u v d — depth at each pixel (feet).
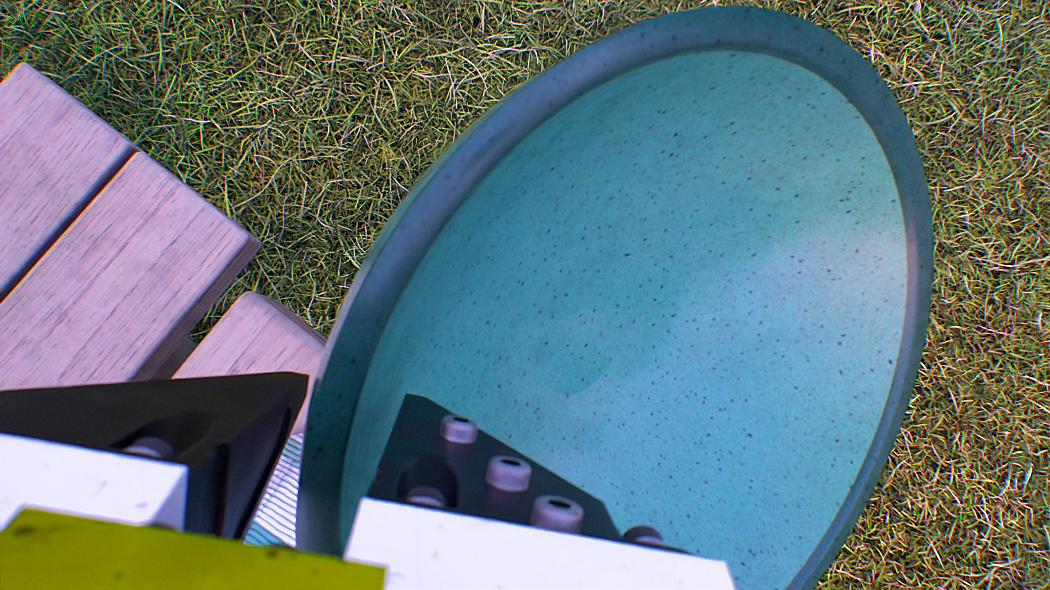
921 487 3.385
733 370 0.744
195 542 0.190
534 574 0.256
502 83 3.613
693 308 0.718
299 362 0.989
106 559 0.179
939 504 3.393
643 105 0.521
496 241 0.544
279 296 3.400
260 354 0.989
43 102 2.032
